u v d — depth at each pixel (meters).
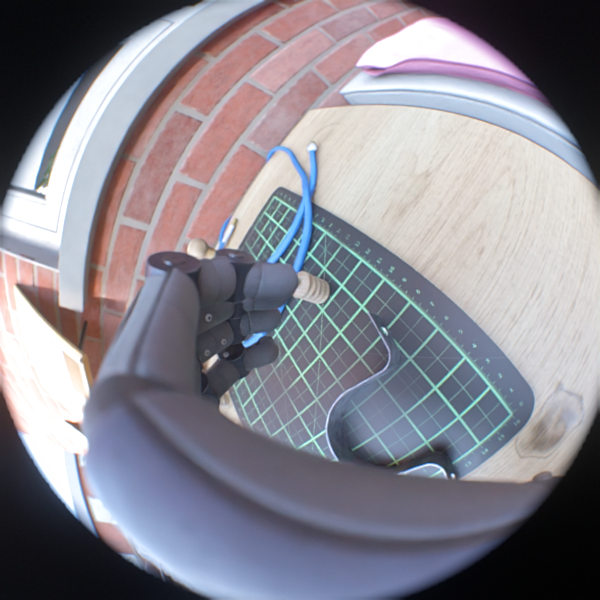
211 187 0.338
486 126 0.086
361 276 0.156
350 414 0.136
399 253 0.141
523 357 0.068
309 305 0.186
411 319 0.123
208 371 0.088
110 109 0.109
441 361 0.104
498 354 0.079
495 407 0.071
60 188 0.158
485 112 0.111
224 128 0.272
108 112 0.111
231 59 0.171
